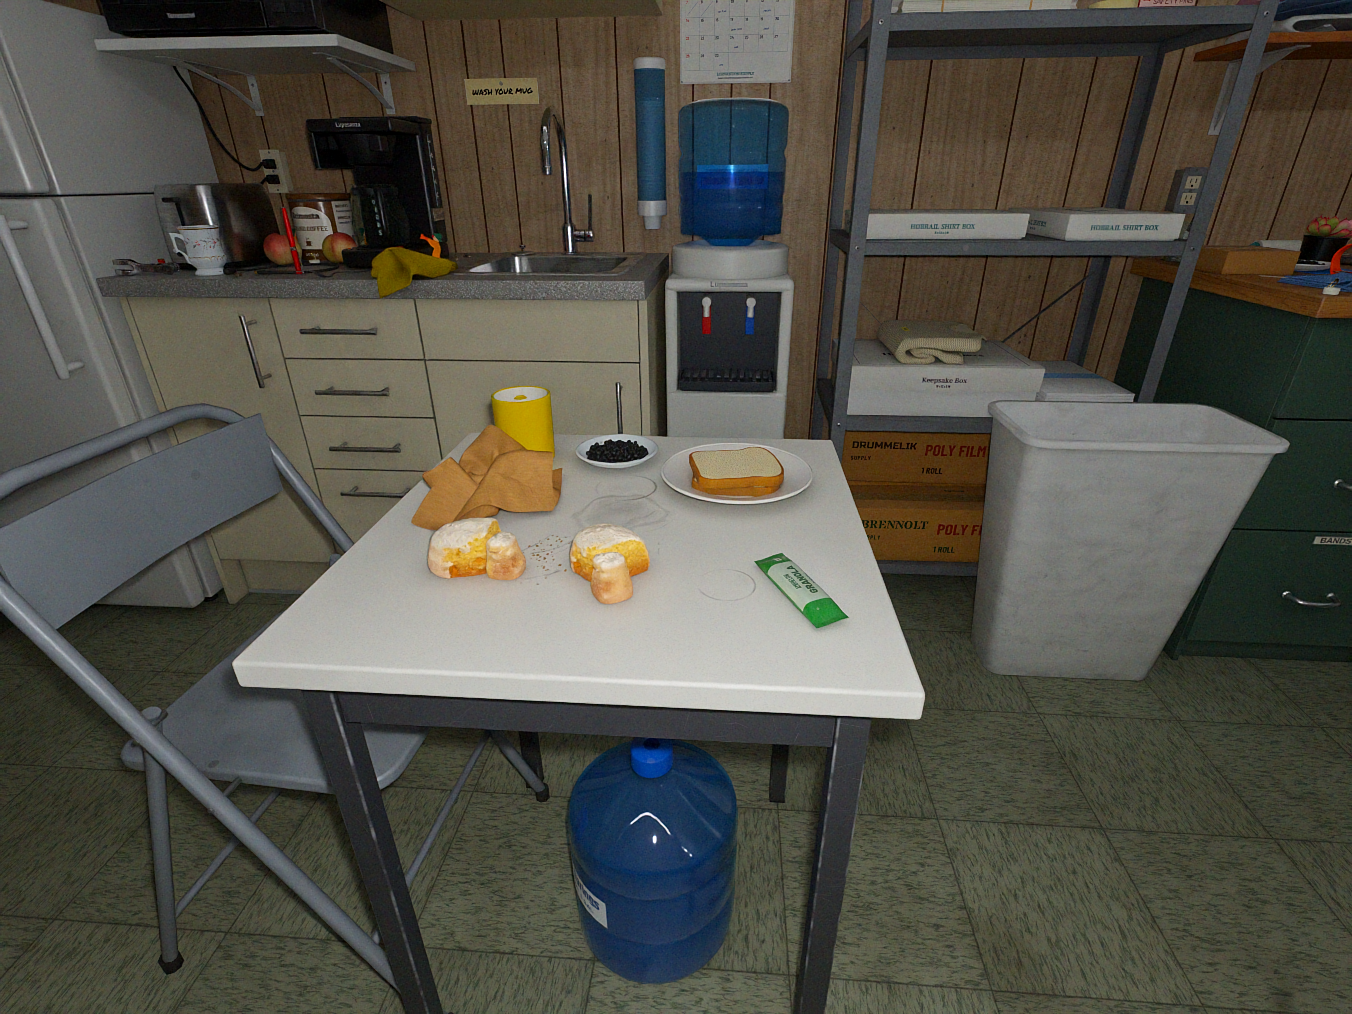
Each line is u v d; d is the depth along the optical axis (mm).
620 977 1038
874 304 1992
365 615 631
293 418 1681
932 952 1069
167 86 1727
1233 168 1773
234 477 1002
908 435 1950
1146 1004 1000
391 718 635
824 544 748
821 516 810
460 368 1591
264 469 1053
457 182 1930
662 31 1734
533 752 1315
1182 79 1697
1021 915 1121
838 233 1752
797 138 1818
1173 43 1600
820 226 1910
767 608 638
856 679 547
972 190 1841
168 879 943
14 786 1372
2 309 1519
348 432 1687
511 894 1159
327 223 1756
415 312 1541
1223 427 1483
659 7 1649
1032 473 1388
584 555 666
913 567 1906
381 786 835
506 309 1522
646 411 1604
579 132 1851
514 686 558
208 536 1859
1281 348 1396
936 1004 1002
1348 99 1690
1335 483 1453
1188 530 1420
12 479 740
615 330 1524
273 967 1054
